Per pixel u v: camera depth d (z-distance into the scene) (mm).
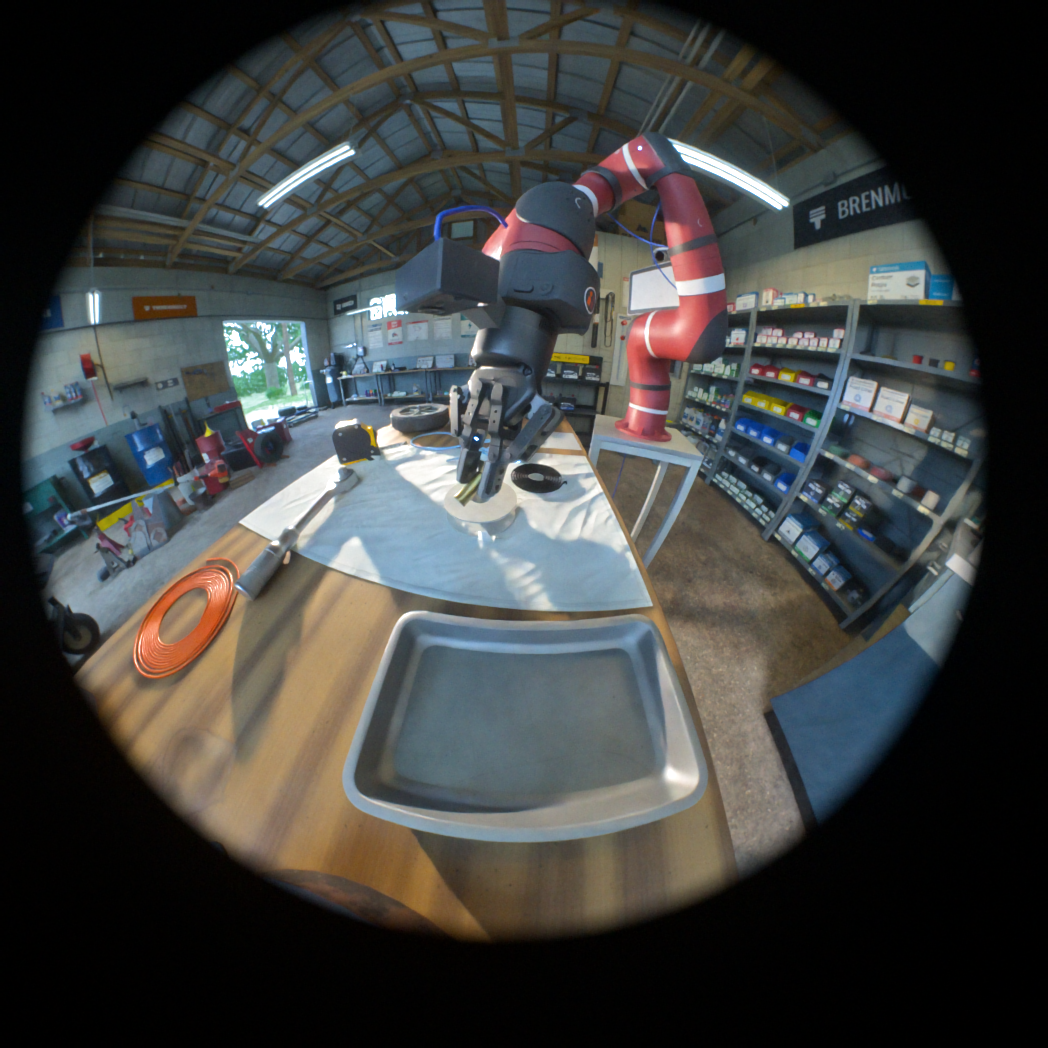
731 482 1580
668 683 79
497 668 117
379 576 183
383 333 4737
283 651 93
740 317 1344
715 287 247
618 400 2472
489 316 144
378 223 2991
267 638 96
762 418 1412
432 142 1497
